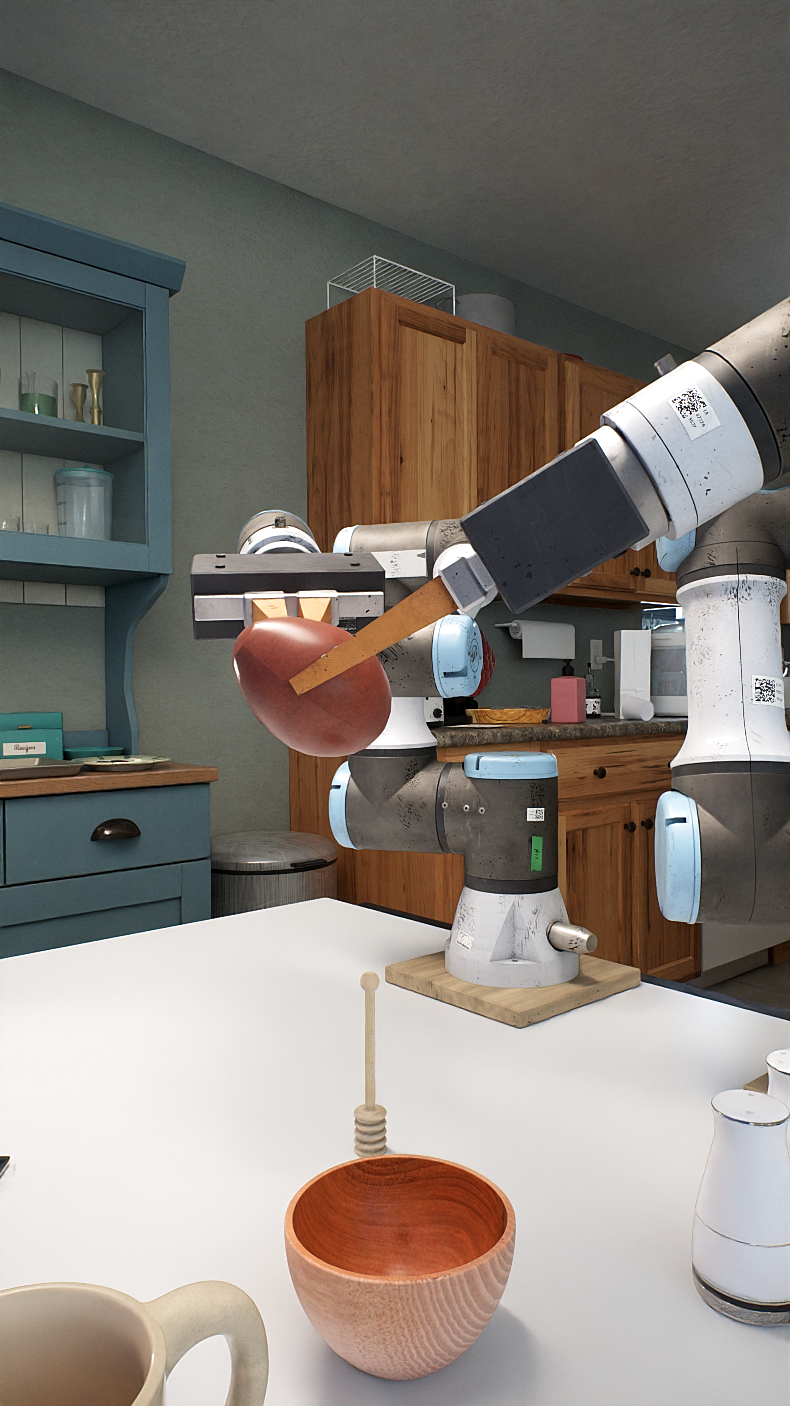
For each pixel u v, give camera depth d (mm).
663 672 3811
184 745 2472
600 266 3200
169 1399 381
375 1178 457
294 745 424
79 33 2051
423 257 3015
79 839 1841
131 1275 461
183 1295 295
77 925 1848
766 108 2336
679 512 389
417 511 2576
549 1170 558
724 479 384
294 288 2692
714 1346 409
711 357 387
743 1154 430
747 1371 394
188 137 2437
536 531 360
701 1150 581
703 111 2345
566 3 1972
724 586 649
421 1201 454
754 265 3204
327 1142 595
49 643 2240
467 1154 578
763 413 376
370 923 1149
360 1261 438
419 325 2567
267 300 2633
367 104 2305
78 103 2280
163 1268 467
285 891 2182
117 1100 658
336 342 2605
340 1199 447
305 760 2622
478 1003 823
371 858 2408
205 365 2507
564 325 3472
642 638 2956
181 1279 458
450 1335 370
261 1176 554
